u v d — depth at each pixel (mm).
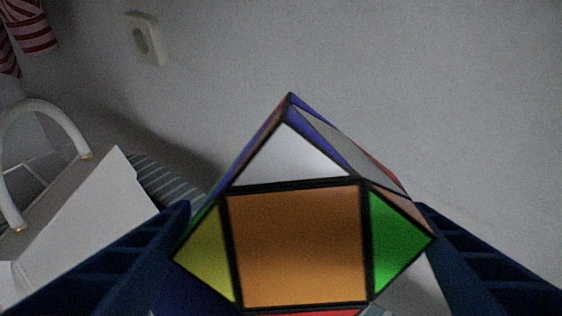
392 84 374
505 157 333
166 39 607
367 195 109
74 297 95
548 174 316
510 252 374
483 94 320
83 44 842
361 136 432
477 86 321
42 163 1573
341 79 412
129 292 93
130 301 94
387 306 550
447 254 106
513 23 282
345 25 378
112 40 737
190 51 578
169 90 680
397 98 377
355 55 386
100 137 1077
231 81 545
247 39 482
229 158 652
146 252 105
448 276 105
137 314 98
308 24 407
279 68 468
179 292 451
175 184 617
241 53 502
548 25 268
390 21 345
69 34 869
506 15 283
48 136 1522
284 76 469
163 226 122
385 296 542
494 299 84
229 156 649
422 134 378
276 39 448
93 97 960
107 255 107
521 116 309
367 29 364
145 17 593
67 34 877
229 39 505
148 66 690
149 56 632
